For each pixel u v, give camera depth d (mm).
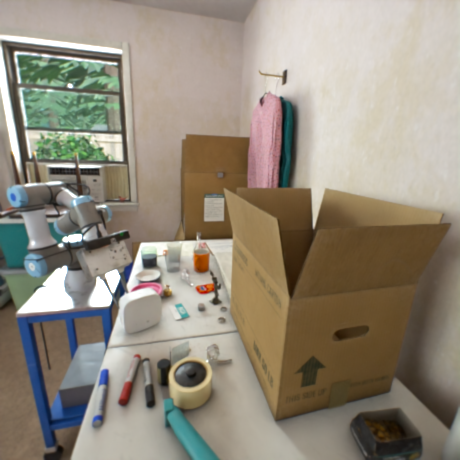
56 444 1037
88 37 1987
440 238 463
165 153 2349
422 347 688
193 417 533
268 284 544
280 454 472
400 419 522
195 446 439
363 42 869
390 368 579
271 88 1667
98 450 466
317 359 510
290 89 1406
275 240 439
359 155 904
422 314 686
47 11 1887
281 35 1497
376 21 812
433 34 637
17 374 1458
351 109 937
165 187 2429
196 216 1901
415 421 541
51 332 1808
